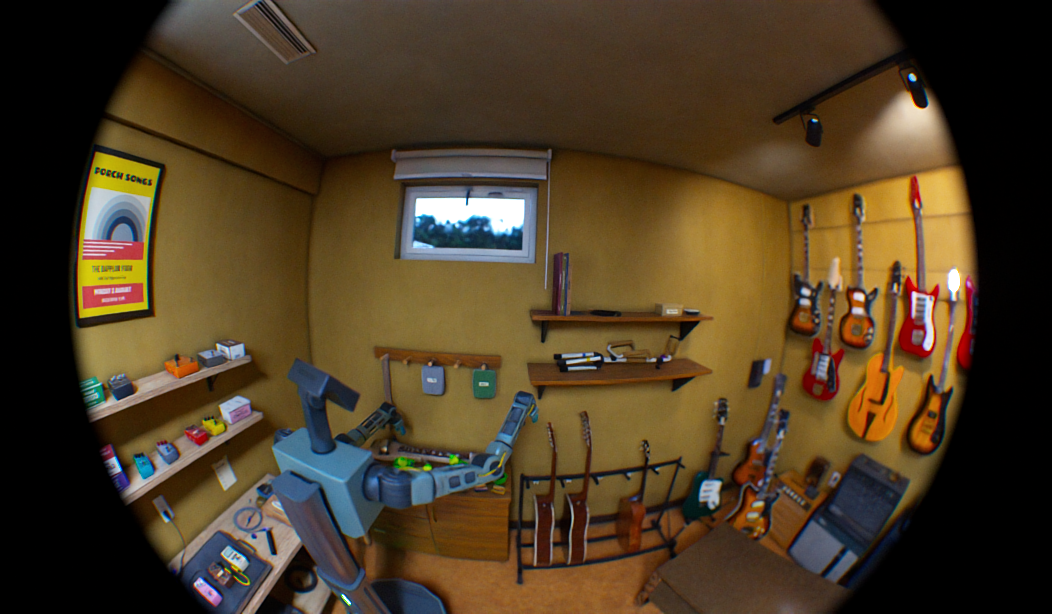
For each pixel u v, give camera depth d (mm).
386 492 542
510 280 1519
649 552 1222
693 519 1361
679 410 1602
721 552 767
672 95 831
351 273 1476
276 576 316
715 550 799
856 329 857
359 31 512
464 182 1518
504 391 1542
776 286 1608
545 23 571
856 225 854
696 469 1640
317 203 1445
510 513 1584
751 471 1426
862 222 844
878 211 686
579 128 1231
